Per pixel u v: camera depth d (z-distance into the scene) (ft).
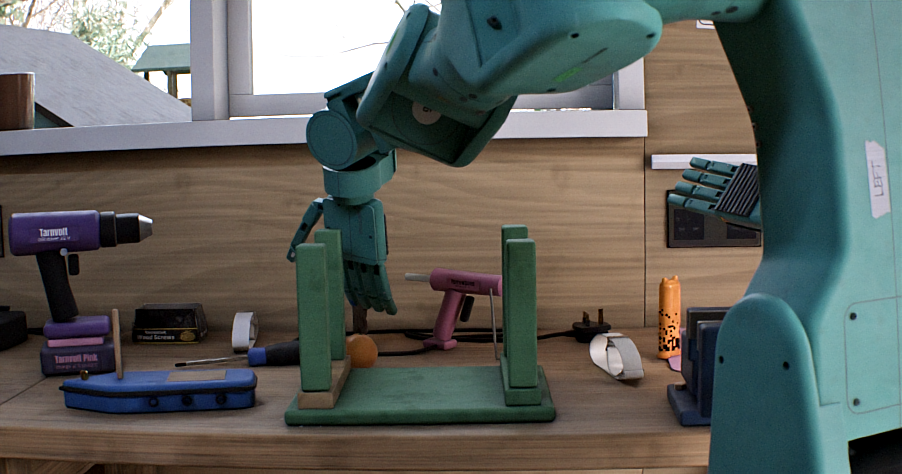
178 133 5.718
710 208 4.685
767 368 2.738
